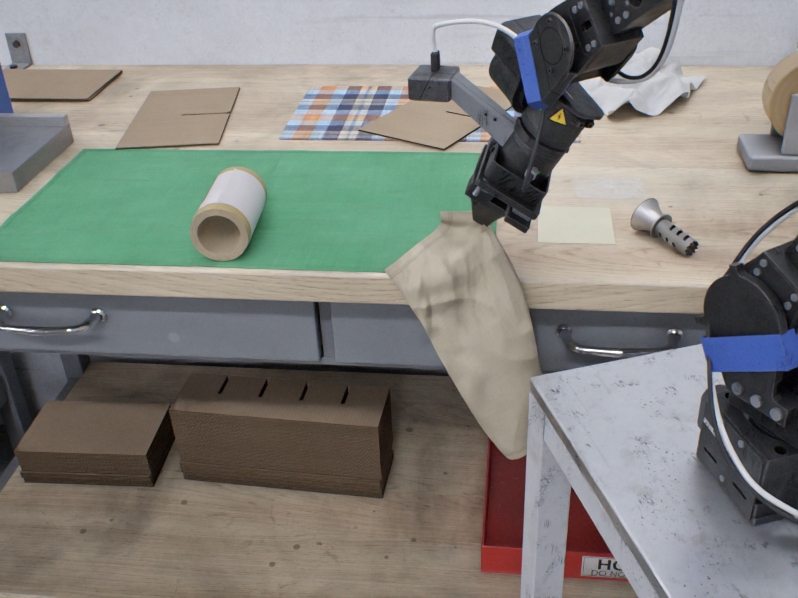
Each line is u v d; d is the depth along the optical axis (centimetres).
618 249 103.2
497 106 89.8
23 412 210.8
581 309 99.5
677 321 105.3
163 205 116.9
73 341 117.3
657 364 90.0
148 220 113.2
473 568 148.8
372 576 148.1
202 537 156.7
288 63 166.5
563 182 118.9
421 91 88.3
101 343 117.0
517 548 144.3
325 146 132.1
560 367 110.6
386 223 110.0
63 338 117.3
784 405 68.0
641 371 89.2
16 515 162.6
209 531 157.8
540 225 108.7
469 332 98.9
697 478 76.3
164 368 199.4
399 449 174.2
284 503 163.0
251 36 164.6
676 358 90.8
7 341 118.6
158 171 126.0
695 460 78.2
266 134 137.0
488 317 98.1
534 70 81.6
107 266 104.1
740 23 153.5
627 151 126.8
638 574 71.4
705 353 72.1
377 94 150.0
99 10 165.2
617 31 74.9
